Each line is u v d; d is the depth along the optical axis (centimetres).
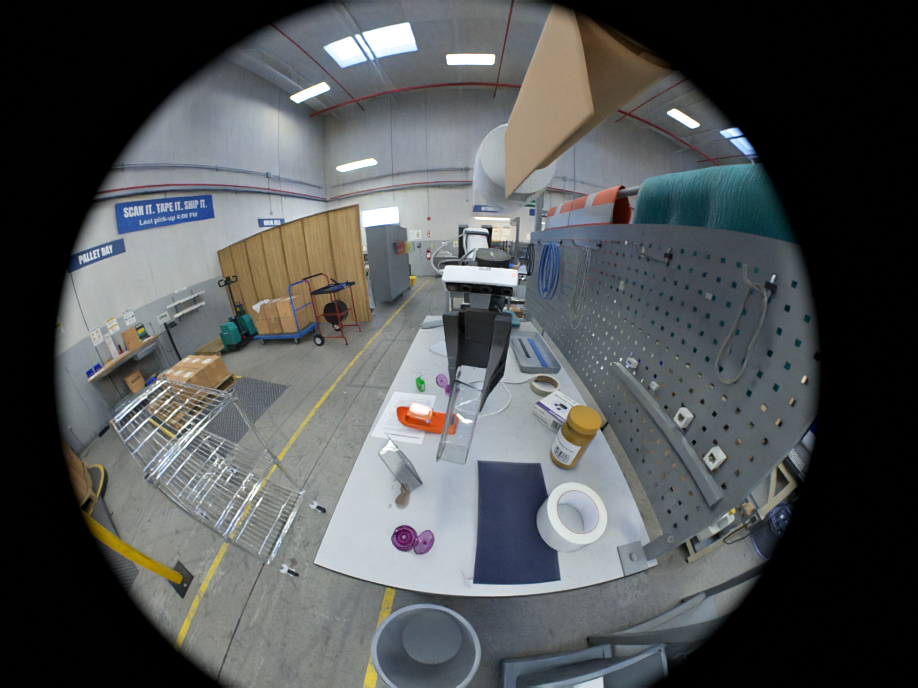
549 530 26.3
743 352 10.5
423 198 701.3
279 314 308.4
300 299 320.2
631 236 28.7
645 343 28.9
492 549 26.9
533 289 96.2
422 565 26.3
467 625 41.0
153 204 140.6
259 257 345.8
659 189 21.5
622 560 21.0
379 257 430.3
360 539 29.5
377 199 713.2
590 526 26.2
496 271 24.0
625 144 425.9
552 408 50.3
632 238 28.6
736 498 8.4
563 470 39.4
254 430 70.1
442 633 56.5
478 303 27.3
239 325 325.5
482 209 701.2
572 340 58.9
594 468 38.4
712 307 14.6
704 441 15.3
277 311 306.6
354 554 27.1
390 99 470.6
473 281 24.4
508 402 58.3
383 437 49.8
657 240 22.5
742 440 9.7
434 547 28.8
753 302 8.5
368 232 402.7
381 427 52.6
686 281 18.4
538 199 81.6
